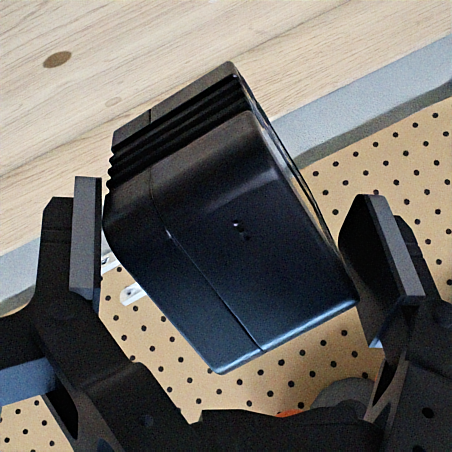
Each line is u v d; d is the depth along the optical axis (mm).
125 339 734
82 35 608
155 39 668
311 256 152
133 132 186
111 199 156
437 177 712
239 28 718
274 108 753
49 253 145
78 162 779
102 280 752
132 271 149
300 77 755
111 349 125
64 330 126
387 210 172
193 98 181
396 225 169
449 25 738
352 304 162
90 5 573
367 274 170
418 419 122
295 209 145
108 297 747
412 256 168
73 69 653
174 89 777
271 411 694
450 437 120
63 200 157
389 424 122
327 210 725
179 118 175
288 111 757
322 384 691
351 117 767
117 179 166
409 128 727
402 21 748
